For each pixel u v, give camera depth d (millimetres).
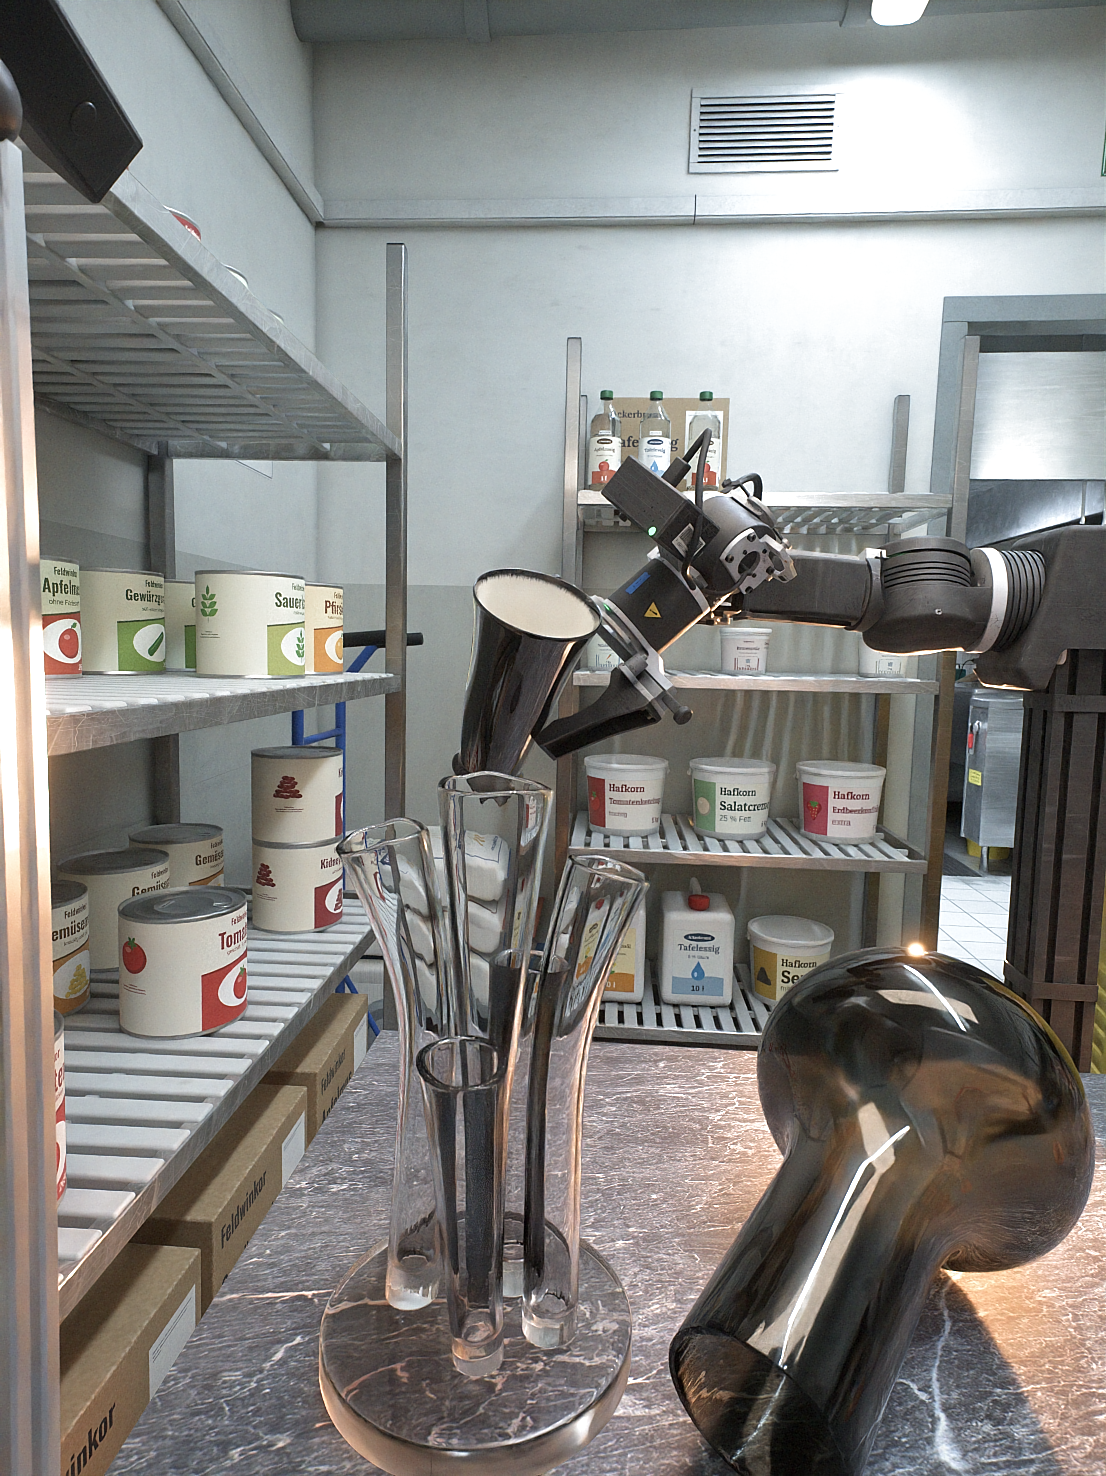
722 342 2525
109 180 302
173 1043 1067
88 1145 857
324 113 2544
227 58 1911
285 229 2354
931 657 2559
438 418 2601
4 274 229
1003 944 3410
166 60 1738
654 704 589
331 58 2529
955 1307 489
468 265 2555
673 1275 506
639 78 2476
